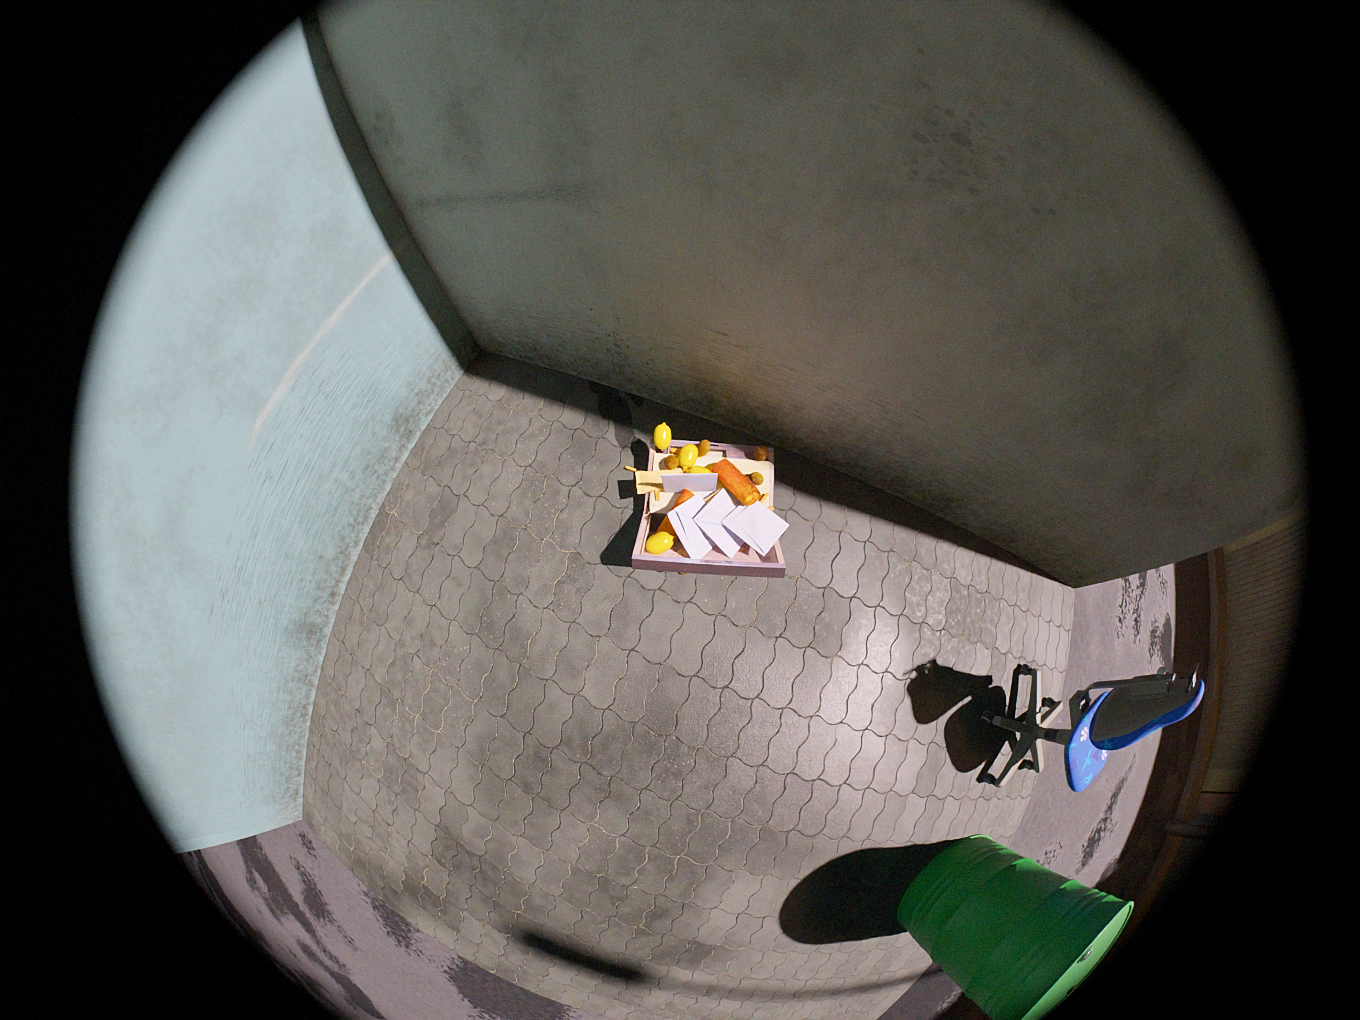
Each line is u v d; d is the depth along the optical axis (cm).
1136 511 57.5
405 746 90.1
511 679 103.8
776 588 117.3
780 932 68.8
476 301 113.8
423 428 134.5
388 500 123.5
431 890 64.6
